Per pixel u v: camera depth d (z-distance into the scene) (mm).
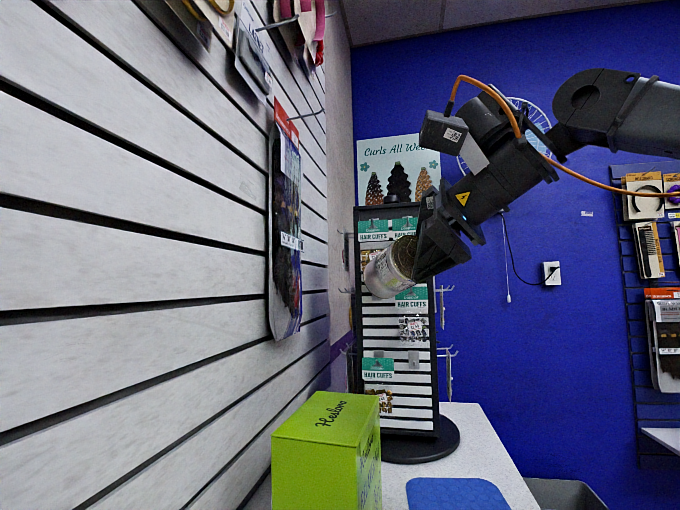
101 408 239
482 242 359
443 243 357
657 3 1461
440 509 444
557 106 300
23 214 193
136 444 267
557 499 1323
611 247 1413
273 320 540
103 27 251
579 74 287
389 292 488
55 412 205
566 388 1398
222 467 405
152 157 316
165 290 312
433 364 619
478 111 360
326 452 332
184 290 340
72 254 223
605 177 1446
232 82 457
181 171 358
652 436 1229
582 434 1363
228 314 422
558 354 1419
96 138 245
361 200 1699
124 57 272
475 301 1523
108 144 255
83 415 225
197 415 349
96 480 229
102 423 238
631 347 1342
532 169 321
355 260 675
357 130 1747
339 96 1396
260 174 538
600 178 1451
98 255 243
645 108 248
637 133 253
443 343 1537
